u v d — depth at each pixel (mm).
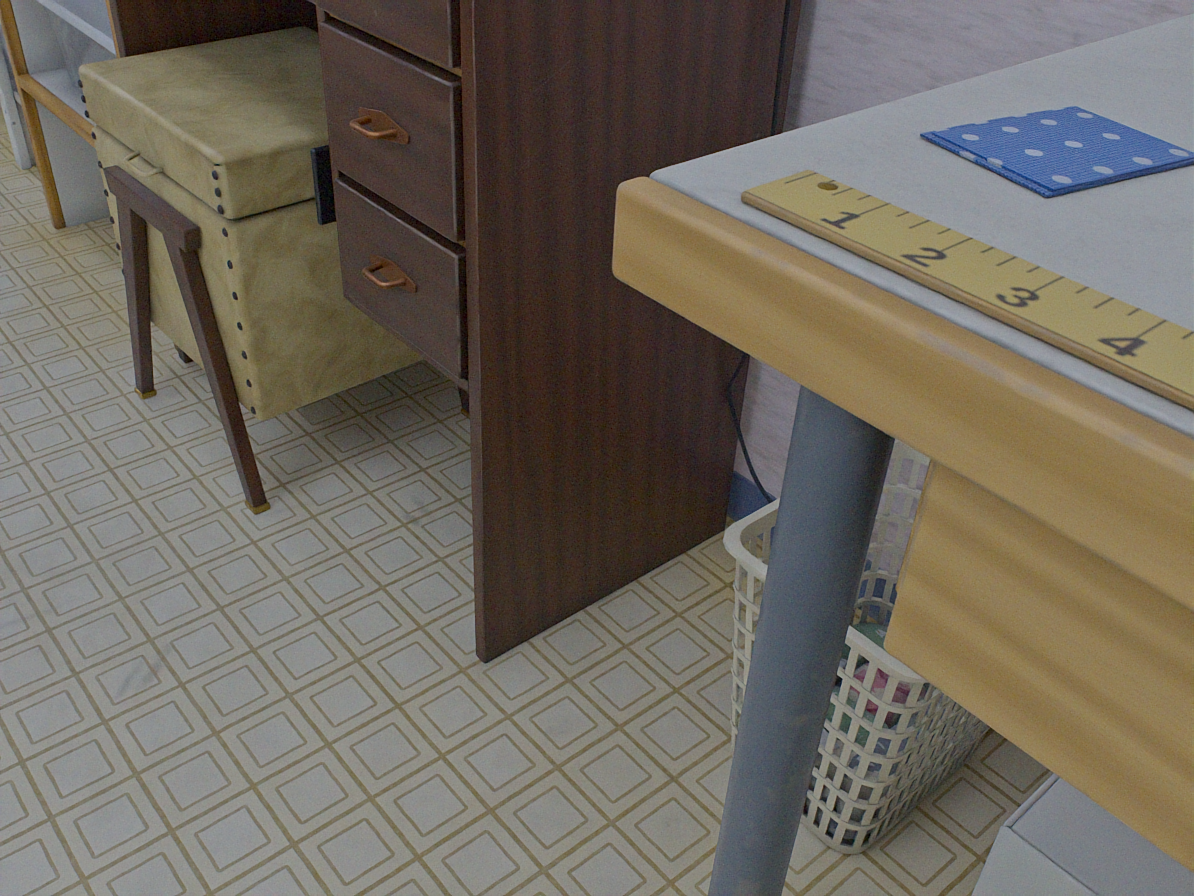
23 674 1113
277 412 1266
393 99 880
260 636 1170
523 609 1147
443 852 970
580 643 1181
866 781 904
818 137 339
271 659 1144
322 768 1037
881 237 275
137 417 1482
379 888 940
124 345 1628
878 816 952
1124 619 252
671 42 906
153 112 1172
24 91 1788
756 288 278
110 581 1227
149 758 1038
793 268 268
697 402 1174
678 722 1099
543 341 976
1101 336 239
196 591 1220
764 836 454
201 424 1475
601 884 952
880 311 252
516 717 1096
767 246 276
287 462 1416
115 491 1354
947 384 243
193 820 986
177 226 1176
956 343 241
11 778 1013
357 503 1355
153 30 1345
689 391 1155
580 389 1039
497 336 936
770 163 320
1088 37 834
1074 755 277
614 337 1036
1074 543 256
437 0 787
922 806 1030
